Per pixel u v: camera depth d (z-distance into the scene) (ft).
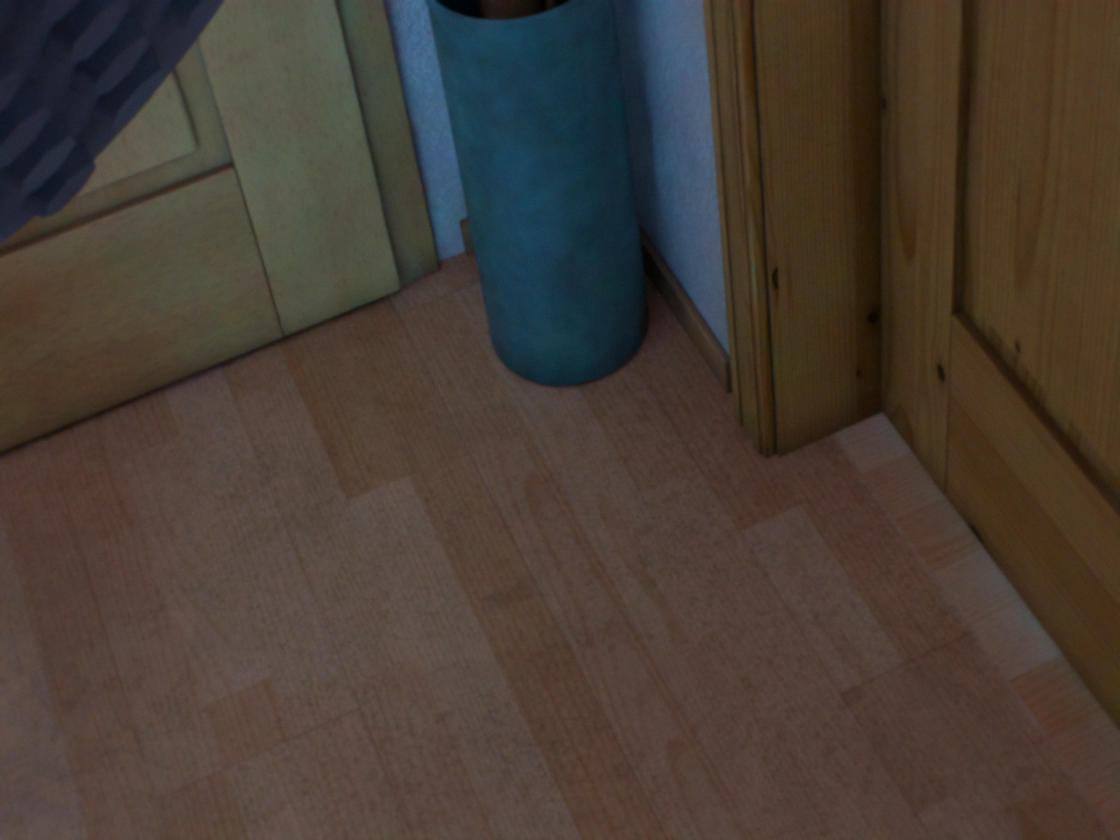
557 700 5.591
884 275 5.716
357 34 6.132
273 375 6.625
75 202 6.068
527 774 5.438
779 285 5.611
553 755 5.469
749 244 5.499
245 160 6.186
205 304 6.471
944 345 5.473
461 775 5.464
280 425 6.463
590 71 5.630
